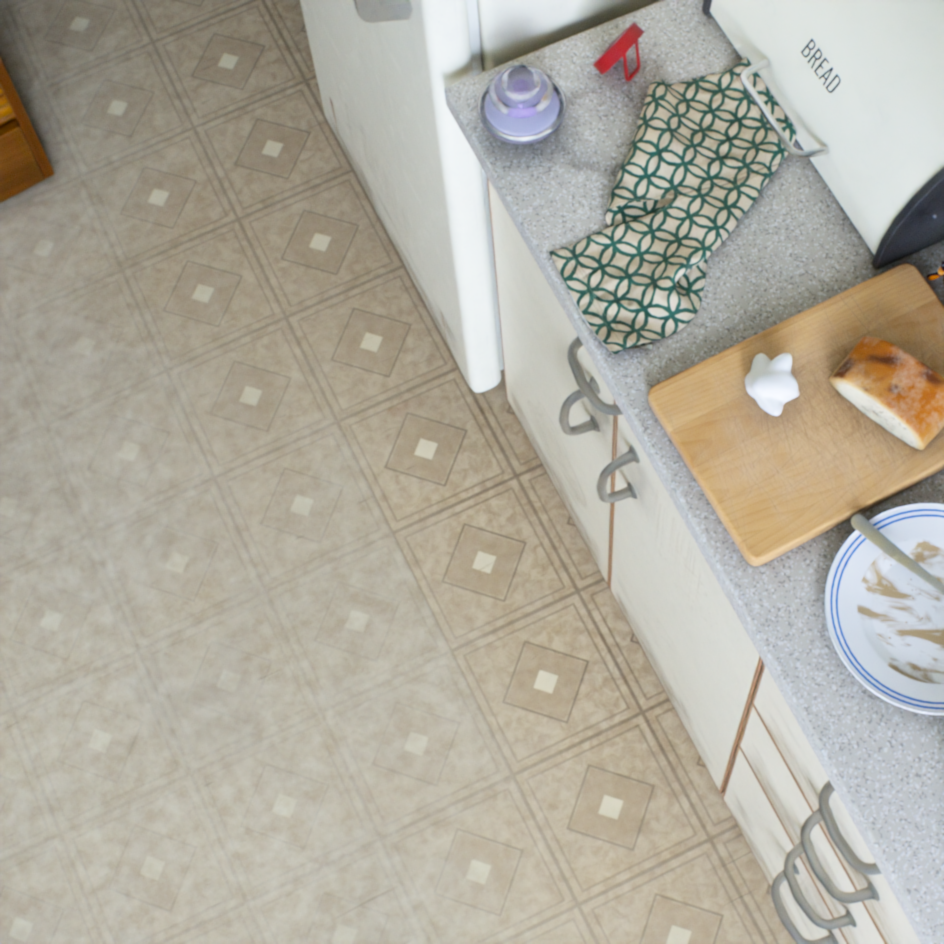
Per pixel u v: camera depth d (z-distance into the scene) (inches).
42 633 97.13
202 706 95.39
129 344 104.03
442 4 67.01
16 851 92.36
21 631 97.19
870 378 62.45
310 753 94.31
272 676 95.99
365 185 101.71
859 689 60.36
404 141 83.59
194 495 100.18
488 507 99.64
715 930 90.38
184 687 95.81
